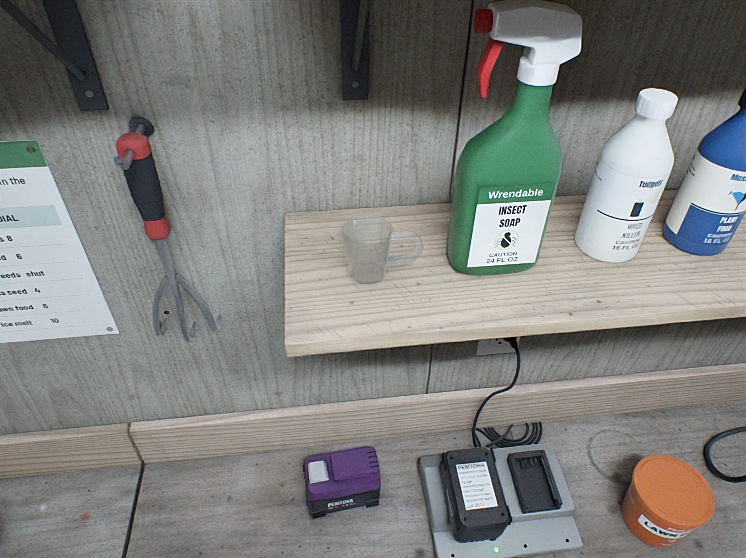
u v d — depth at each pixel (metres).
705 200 0.590
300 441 0.984
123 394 0.873
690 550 0.871
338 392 0.940
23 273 0.696
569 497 0.889
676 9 0.585
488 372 0.957
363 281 0.590
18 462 0.918
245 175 0.648
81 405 0.877
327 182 0.668
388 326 0.541
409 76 0.596
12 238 0.661
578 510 0.917
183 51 0.549
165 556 0.852
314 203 0.686
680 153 0.707
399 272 0.602
